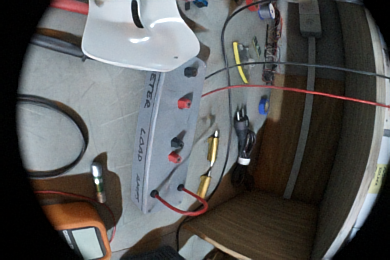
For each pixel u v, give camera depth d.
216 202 0.411
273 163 0.560
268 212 0.399
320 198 0.429
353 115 0.267
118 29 0.145
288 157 0.529
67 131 0.137
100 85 0.164
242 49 0.378
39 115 0.108
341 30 0.433
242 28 0.383
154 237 0.252
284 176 0.527
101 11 0.125
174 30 0.198
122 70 0.183
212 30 0.298
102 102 0.169
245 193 0.523
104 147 0.177
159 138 0.194
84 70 0.145
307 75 0.523
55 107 0.121
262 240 0.271
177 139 0.210
